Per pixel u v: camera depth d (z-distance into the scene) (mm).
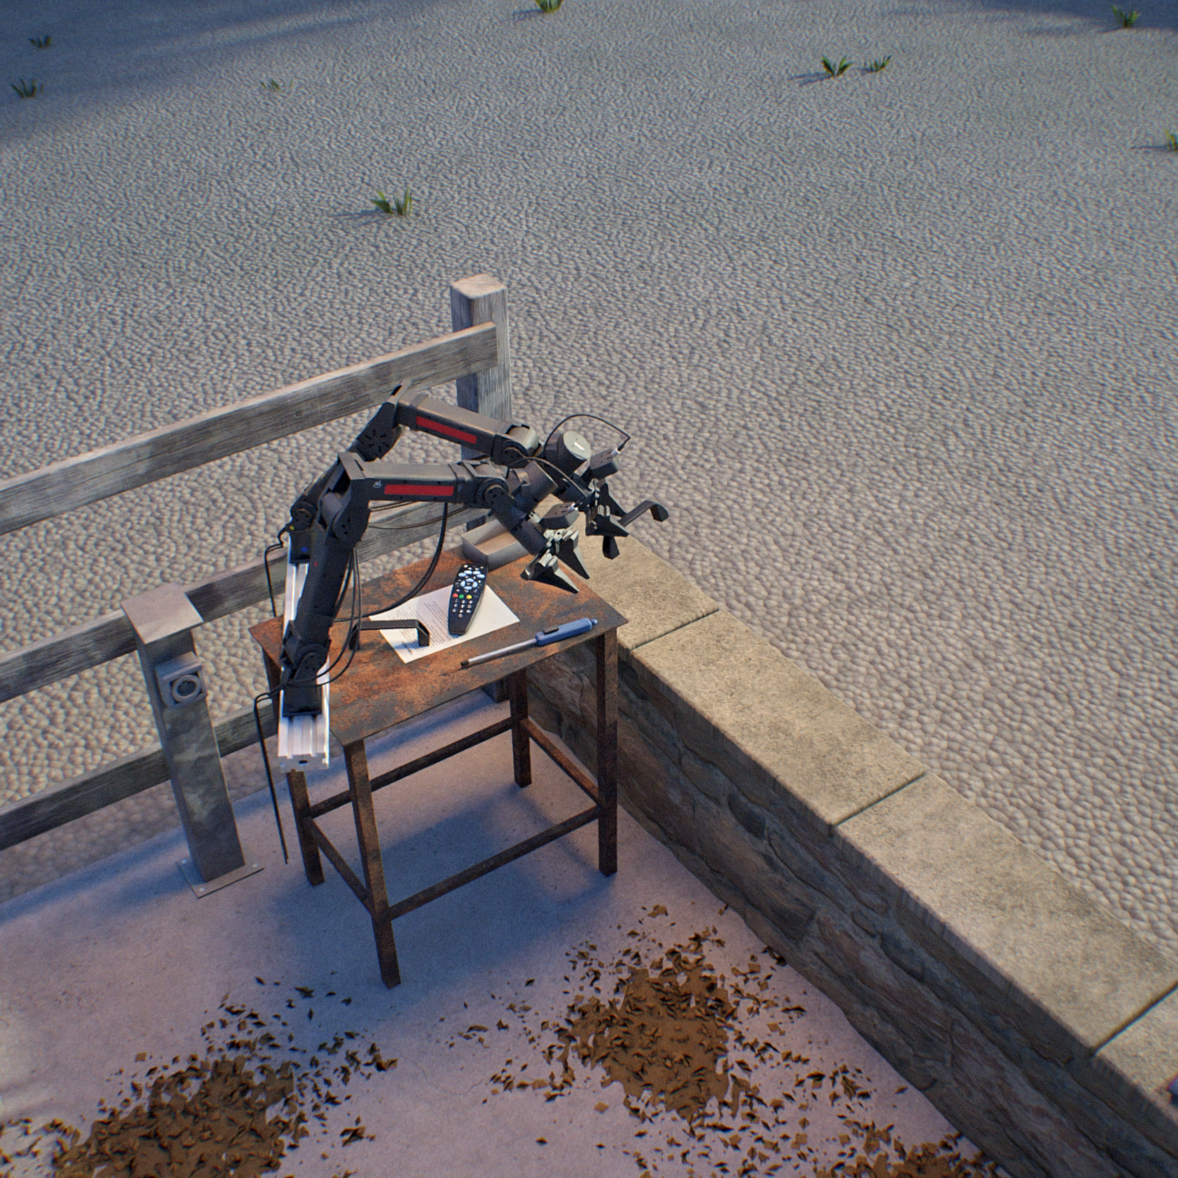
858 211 6209
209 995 2931
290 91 7660
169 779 3127
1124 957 2368
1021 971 2353
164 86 7825
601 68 7876
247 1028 2866
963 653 3813
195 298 5589
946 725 3590
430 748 3532
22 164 6902
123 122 7348
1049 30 8613
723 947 3033
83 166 6836
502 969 2992
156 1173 2584
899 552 4181
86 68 8189
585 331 5303
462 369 3049
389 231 6072
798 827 2779
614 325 5340
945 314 5408
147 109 7506
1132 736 3543
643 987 2950
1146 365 5094
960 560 4147
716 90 7551
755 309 5440
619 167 6637
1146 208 6288
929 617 3938
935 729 3579
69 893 3150
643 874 3202
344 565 2399
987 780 3431
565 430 4740
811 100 7422
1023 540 4225
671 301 5498
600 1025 2856
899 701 3665
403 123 7182
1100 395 4917
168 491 4478
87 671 3782
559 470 2428
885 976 2707
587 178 6528
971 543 4215
